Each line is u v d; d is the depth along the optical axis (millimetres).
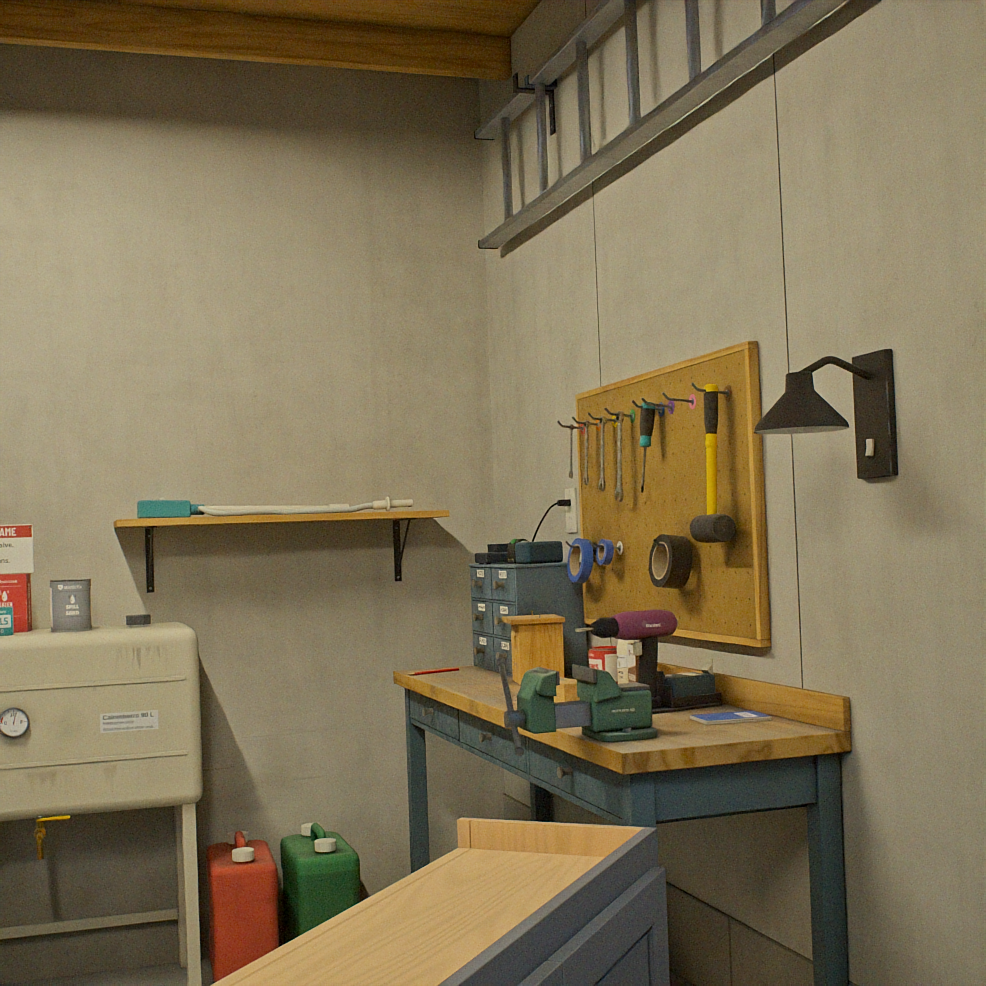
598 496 3301
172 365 3889
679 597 2876
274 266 3998
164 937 3808
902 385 2128
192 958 3505
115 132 3867
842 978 2289
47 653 3404
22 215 3774
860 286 2234
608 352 3279
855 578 2270
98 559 3799
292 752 3949
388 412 4089
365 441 4062
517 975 1359
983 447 1942
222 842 3872
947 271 2011
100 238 3840
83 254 3823
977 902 1976
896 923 2175
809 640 2416
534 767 2642
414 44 3831
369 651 4037
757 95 2547
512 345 3979
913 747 2122
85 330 3816
